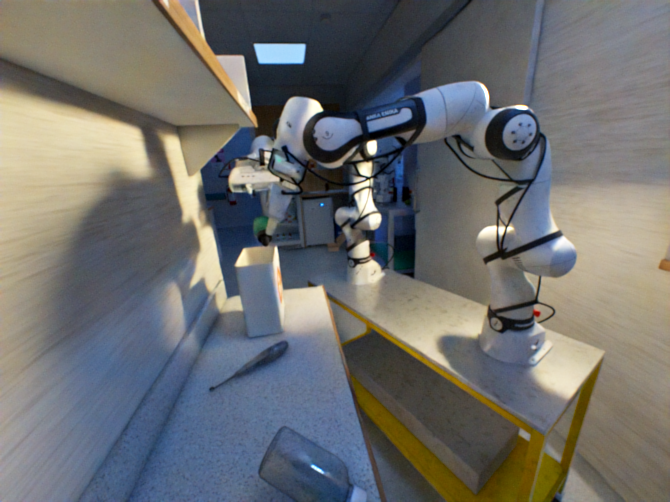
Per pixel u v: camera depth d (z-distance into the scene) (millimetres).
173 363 525
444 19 1603
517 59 1163
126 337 421
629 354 915
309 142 539
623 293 913
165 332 538
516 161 636
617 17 848
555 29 1039
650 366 862
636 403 911
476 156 668
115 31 238
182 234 669
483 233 822
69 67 306
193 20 332
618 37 851
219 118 643
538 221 666
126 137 480
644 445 901
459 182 1658
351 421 458
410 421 1129
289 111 602
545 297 1209
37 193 300
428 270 2187
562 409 649
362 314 1114
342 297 1265
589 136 963
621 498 984
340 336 2182
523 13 1112
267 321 701
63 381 307
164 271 561
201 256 783
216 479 383
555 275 663
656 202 805
